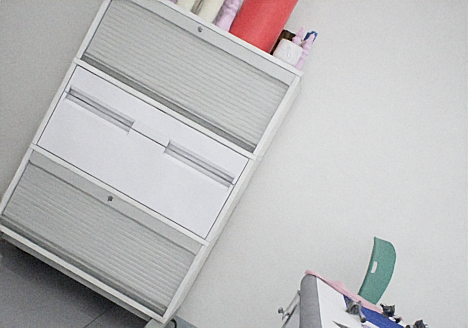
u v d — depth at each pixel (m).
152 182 2.809
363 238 3.155
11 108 3.312
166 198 2.806
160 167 2.801
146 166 2.808
